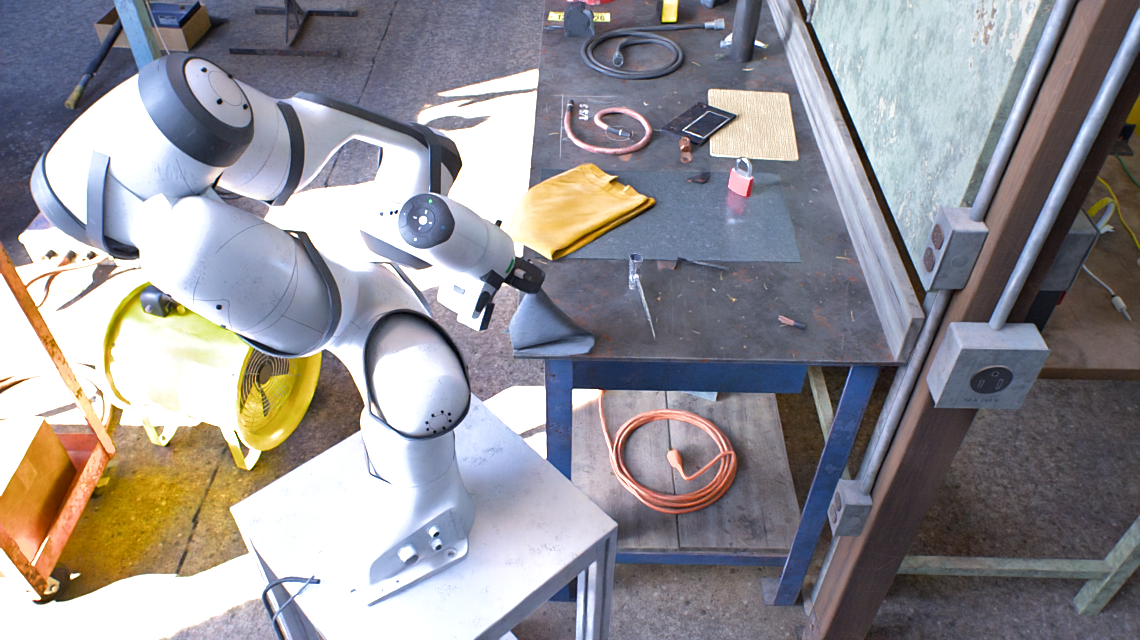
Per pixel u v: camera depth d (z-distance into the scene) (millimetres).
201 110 735
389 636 1100
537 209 1698
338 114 992
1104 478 2342
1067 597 2086
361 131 1027
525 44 4161
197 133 738
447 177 1141
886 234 1519
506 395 2527
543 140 1918
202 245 758
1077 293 1581
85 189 765
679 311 1517
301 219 3130
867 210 1582
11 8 4344
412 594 1142
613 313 1511
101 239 783
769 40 2288
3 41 4088
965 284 1192
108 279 2877
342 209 3178
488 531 1213
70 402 2488
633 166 1847
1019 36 1097
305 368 2397
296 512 1232
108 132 743
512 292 2858
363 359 924
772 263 1617
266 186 934
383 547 1112
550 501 1251
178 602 2045
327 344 881
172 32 3993
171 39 4018
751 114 2002
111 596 2054
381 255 1128
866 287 1570
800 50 2085
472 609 1128
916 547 2178
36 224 2857
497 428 1348
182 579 2088
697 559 1935
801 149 1904
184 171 762
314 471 1284
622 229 1683
